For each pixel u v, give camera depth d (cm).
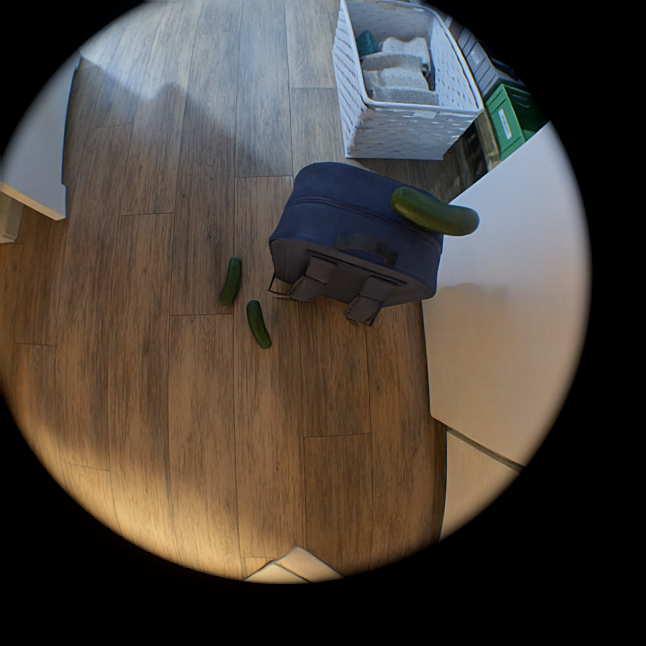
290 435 73.9
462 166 90.5
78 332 78.9
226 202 87.1
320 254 41.3
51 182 79.8
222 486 71.0
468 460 54.2
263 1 107.3
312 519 69.2
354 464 72.3
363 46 86.9
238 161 90.0
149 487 70.4
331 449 73.2
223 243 84.5
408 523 68.5
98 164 90.0
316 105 94.6
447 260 62.6
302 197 42.9
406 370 77.4
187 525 68.4
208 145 91.2
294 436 73.9
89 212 86.5
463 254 56.4
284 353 78.3
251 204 87.0
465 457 55.5
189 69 98.3
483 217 49.4
